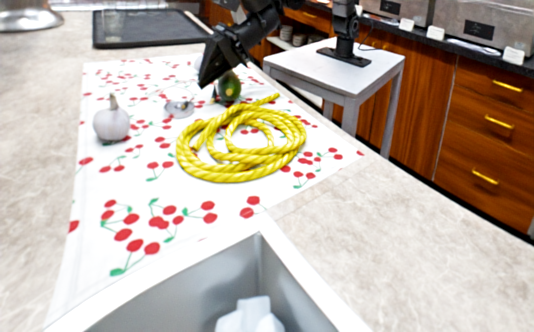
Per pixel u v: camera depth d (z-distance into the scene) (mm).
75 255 204
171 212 278
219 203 312
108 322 176
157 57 689
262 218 305
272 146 410
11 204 234
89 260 203
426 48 1624
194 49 806
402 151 1712
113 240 224
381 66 921
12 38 574
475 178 1395
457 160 1470
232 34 519
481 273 267
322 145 478
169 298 211
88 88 464
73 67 521
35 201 240
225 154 377
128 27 855
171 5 4518
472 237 319
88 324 168
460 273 267
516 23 1415
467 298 238
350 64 892
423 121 1622
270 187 359
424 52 1632
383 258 281
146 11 1066
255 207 320
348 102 696
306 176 395
